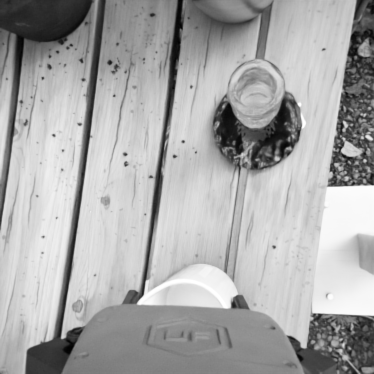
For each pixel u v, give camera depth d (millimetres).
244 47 327
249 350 155
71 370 137
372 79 1077
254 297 321
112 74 346
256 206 322
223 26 331
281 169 320
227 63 329
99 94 348
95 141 347
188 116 334
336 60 315
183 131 334
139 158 340
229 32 330
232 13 289
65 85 353
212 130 330
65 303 363
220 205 327
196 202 331
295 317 315
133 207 340
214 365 139
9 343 355
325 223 1067
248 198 324
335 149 1088
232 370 137
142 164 340
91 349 151
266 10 824
